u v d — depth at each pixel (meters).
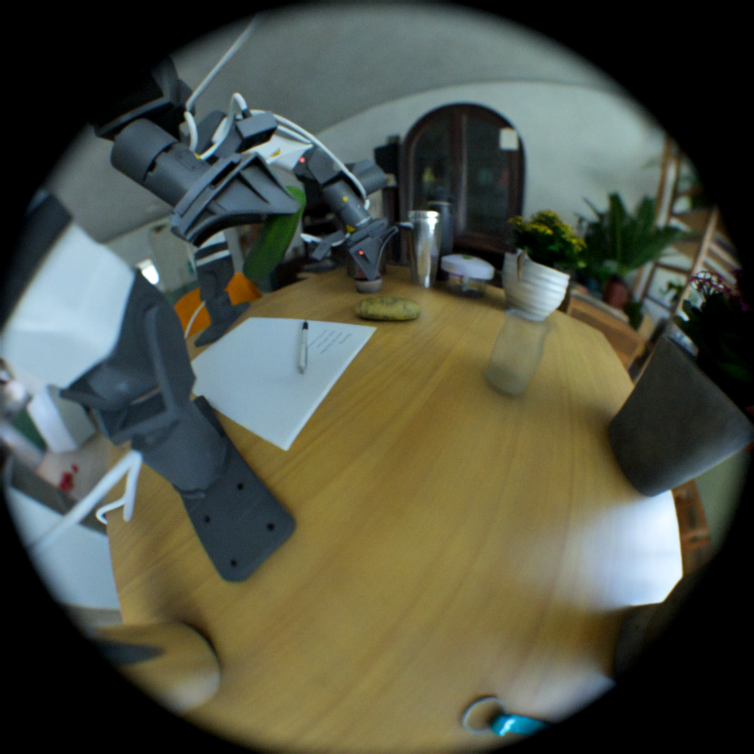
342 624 0.059
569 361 0.226
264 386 0.210
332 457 0.148
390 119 0.878
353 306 0.364
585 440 0.129
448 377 0.209
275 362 0.242
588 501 0.087
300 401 0.191
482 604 0.061
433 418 0.171
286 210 0.146
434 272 0.434
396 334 0.278
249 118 0.061
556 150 0.439
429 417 0.172
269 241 0.182
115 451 0.122
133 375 0.056
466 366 0.221
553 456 0.126
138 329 0.056
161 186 0.058
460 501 0.116
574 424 0.145
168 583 0.050
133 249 1.618
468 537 0.096
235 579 0.066
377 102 0.738
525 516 0.097
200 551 0.079
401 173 1.036
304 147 0.165
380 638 0.053
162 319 0.072
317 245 0.342
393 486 0.129
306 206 1.665
